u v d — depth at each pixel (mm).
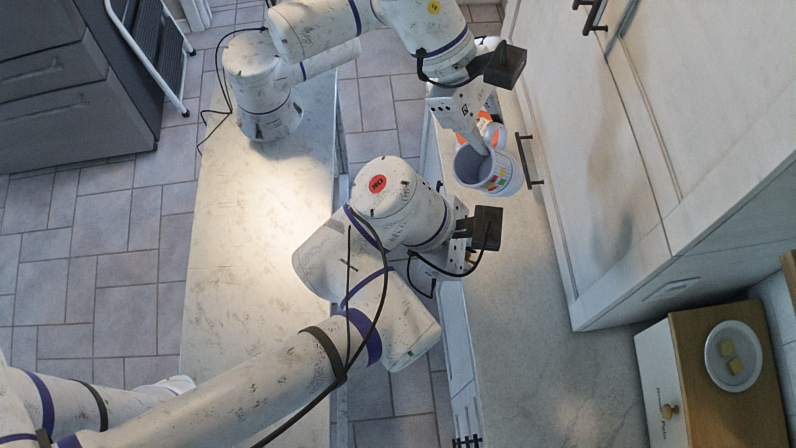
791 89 464
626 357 1198
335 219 830
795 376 926
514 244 1305
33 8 1445
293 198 1511
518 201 1349
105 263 2220
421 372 2076
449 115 871
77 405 651
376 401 2030
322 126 1603
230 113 1606
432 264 917
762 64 513
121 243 2258
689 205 700
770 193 571
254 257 1442
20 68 1674
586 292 1118
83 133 2119
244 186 1524
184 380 1090
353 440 1971
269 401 640
